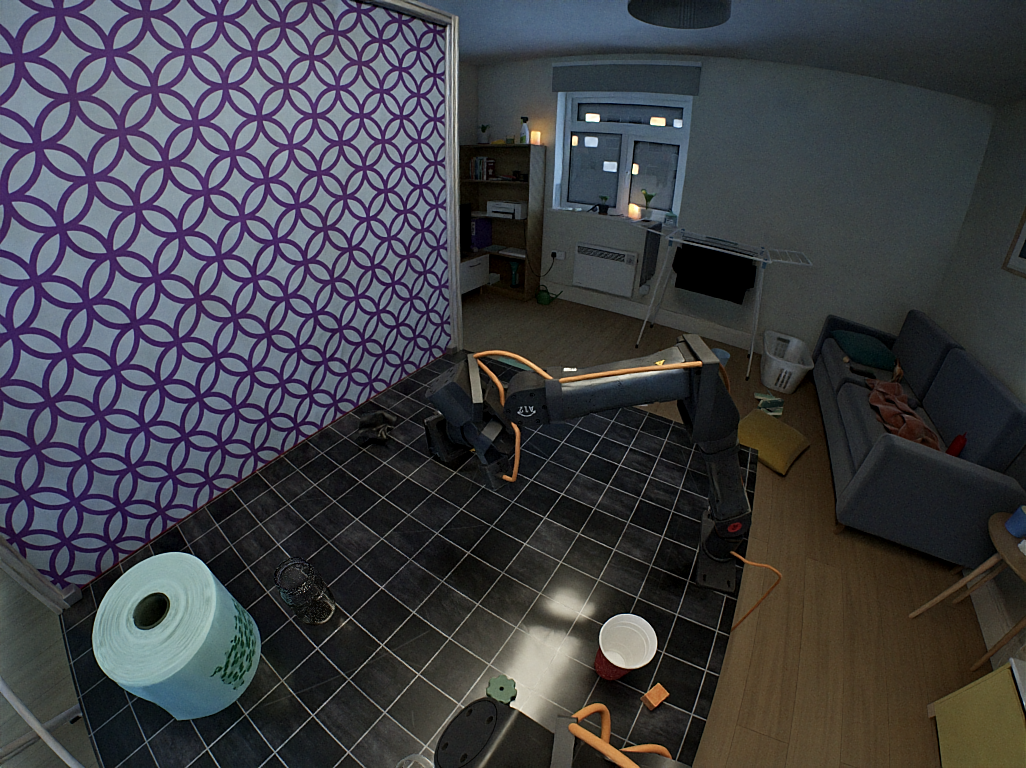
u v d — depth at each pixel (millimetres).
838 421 1710
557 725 178
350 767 344
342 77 671
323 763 342
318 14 558
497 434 523
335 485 795
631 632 470
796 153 2178
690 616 546
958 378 1226
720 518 564
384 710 419
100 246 418
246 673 413
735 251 2288
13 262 312
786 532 1441
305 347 849
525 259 3577
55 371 400
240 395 731
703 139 2522
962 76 1108
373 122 786
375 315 1011
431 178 1010
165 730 323
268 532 667
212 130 507
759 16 1375
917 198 1784
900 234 1957
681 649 497
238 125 542
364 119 763
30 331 355
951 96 1363
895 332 2230
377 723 401
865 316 2342
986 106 1247
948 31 839
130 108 380
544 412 508
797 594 1173
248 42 483
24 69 239
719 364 408
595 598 590
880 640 932
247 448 775
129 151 406
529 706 436
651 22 1139
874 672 842
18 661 672
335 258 844
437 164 1009
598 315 3546
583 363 2753
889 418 1333
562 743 170
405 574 623
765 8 1273
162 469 602
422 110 889
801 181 2248
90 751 559
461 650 509
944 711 614
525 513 755
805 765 664
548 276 3885
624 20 1817
